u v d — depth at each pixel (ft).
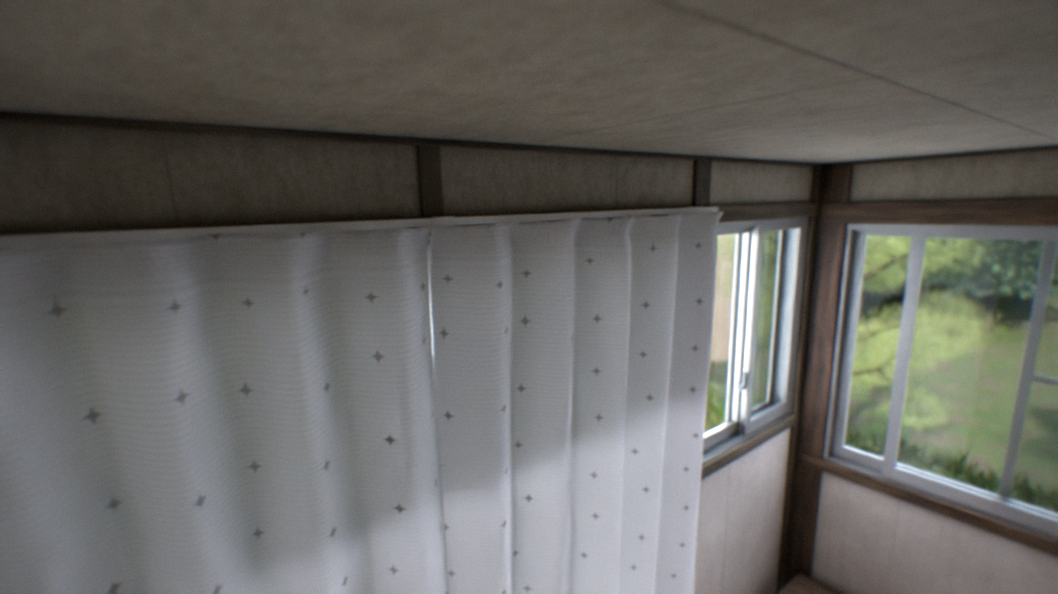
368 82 1.731
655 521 4.797
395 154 3.053
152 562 2.418
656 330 4.348
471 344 3.191
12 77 1.548
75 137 2.177
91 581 2.245
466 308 3.153
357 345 2.849
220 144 2.502
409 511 3.059
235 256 2.402
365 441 3.006
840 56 1.578
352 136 2.851
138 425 2.208
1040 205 4.944
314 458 2.651
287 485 2.670
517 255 3.502
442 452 3.420
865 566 6.786
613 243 3.789
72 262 2.070
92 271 2.086
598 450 4.213
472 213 3.443
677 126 2.938
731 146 4.104
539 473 3.868
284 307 2.425
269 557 2.808
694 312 4.712
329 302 2.762
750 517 6.762
